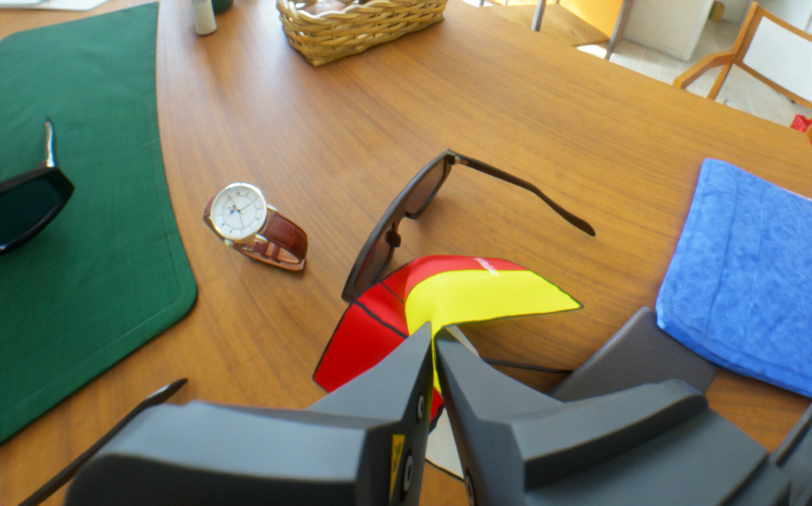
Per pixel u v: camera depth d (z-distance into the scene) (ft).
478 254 0.550
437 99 1.070
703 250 0.569
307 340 0.204
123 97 0.325
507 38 1.710
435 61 1.309
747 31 3.039
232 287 0.205
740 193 0.766
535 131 1.037
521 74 1.386
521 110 1.135
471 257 0.505
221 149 0.481
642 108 1.310
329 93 0.903
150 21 0.660
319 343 0.211
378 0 1.189
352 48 1.167
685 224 0.695
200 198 0.319
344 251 0.436
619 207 0.764
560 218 0.702
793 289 0.378
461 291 0.232
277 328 0.192
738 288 0.430
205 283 0.172
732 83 7.277
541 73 1.434
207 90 0.618
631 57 7.659
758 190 0.776
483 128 0.990
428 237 0.557
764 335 0.280
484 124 1.010
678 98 1.451
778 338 0.259
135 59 0.461
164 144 0.349
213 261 0.222
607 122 1.168
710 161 0.946
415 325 0.212
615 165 0.939
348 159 0.689
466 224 0.624
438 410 0.165
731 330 0.319
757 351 0.246
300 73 0.933
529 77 1.377
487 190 0.746
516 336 0.365
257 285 0.246
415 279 0.330
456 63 1.340
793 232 0.574
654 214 0.746
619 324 0.408
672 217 0.737
